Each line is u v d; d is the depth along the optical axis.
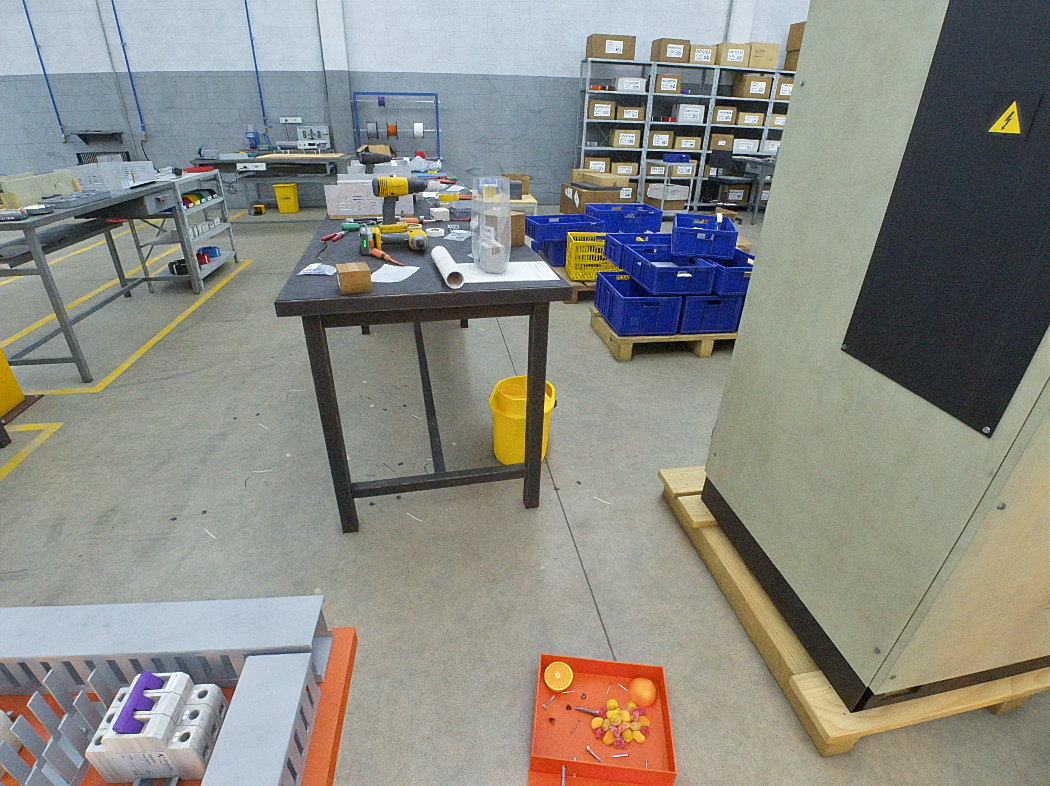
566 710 1.226
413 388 2.687
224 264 4.831
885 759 1.127
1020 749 1.134
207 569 1.588
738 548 1.542
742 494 1.508
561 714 1.217
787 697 1.254
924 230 0.878
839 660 1.139
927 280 0.880
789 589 1.310
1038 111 0.681
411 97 7.388
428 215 2.426
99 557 1.612
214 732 0.407
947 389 0.855
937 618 0.932
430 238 1.969
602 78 7.649
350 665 0.500
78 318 3.131
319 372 1.455
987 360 0.784
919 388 0.909
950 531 0.863
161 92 6.852
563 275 4.136
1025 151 0.704
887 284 0.964
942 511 0.877
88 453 2.110
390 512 1.847
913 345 0.917
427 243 1.768
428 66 7.232
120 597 1.479
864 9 0.961
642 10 7.288
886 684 1.028
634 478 2.052
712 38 7.598
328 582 1.561
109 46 6.499
